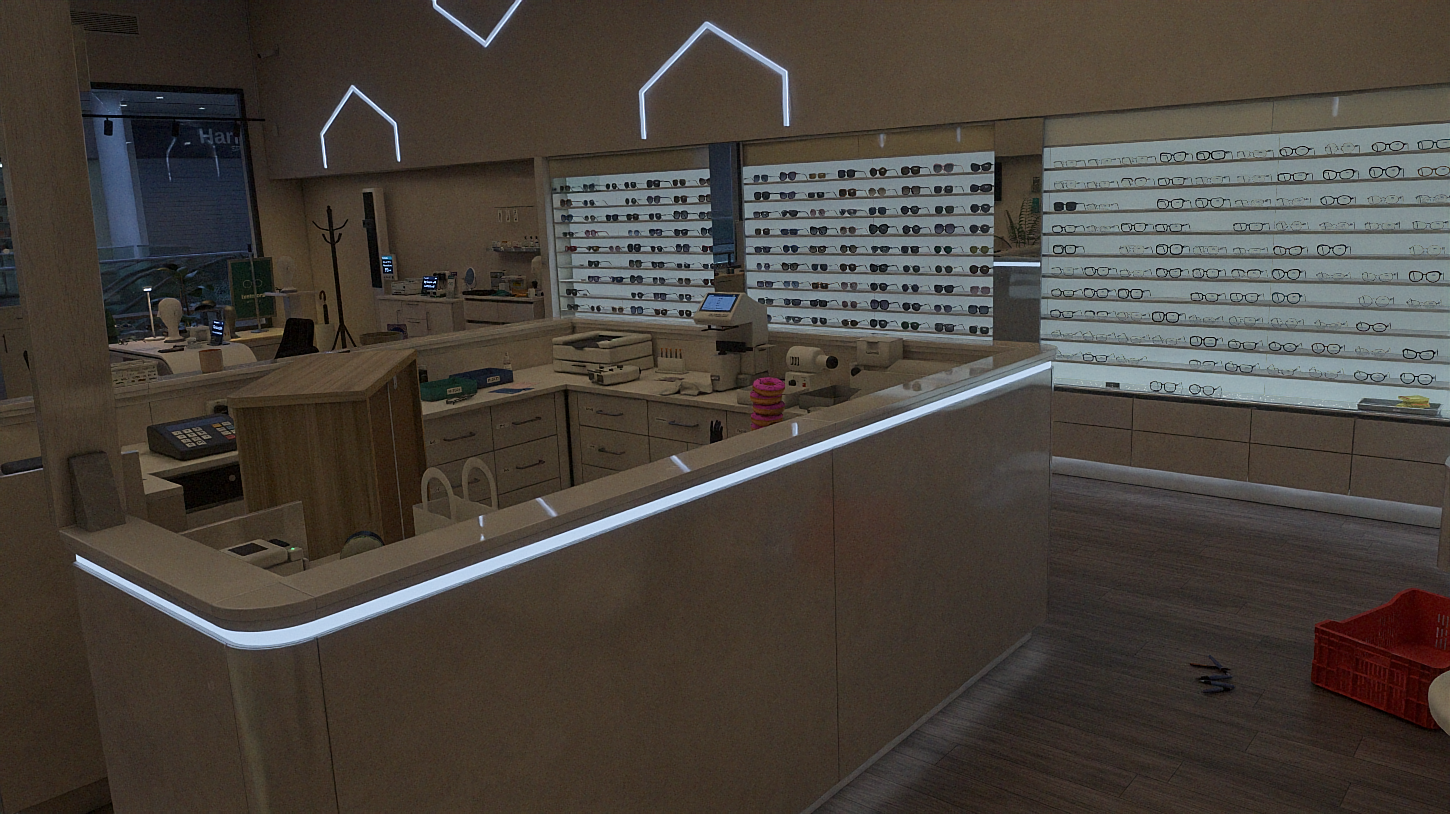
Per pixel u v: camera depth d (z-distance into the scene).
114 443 2.107
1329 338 5.316
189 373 4.018
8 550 2.846
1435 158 4.903
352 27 10.002
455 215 10.083
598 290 8.734
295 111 10.927
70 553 2.959
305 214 11.871
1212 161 5.377
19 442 3.552
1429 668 3.208
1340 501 5.256
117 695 2.037
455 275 9.718
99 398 2.069
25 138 1.887
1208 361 5.565
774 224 7.442
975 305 6.378
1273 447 5.358
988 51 5.995
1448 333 4.917
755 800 2.623
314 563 2.452
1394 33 4.753
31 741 2.935
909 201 6.718
